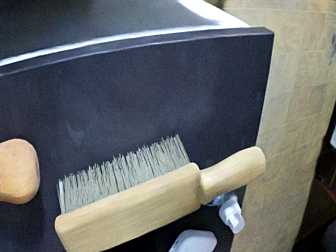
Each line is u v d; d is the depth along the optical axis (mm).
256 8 1296
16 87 241
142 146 336
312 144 2132
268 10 1328
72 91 268
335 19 1563
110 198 283
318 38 1576
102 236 287
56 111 271
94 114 290
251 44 328
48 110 266
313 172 2388
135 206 284
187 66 308
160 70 297
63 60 250
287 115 1792
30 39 308
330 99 1951
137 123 318
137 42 281
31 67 239
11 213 304
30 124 264
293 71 1616
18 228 318
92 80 272
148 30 315
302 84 1712
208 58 314
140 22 344
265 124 1735
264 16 1336
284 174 2143
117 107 298
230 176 312
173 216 316
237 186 320
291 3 1363
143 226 304
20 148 237
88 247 287
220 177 311
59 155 296
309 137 2057
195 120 350
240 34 316
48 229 339
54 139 284
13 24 383
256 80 360
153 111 319
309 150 2154
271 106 1678
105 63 269
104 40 289
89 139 302
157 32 309
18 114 254
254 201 2132
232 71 336
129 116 309
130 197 283
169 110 327
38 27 351
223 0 1208
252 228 2352
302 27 1476
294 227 2829
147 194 286
